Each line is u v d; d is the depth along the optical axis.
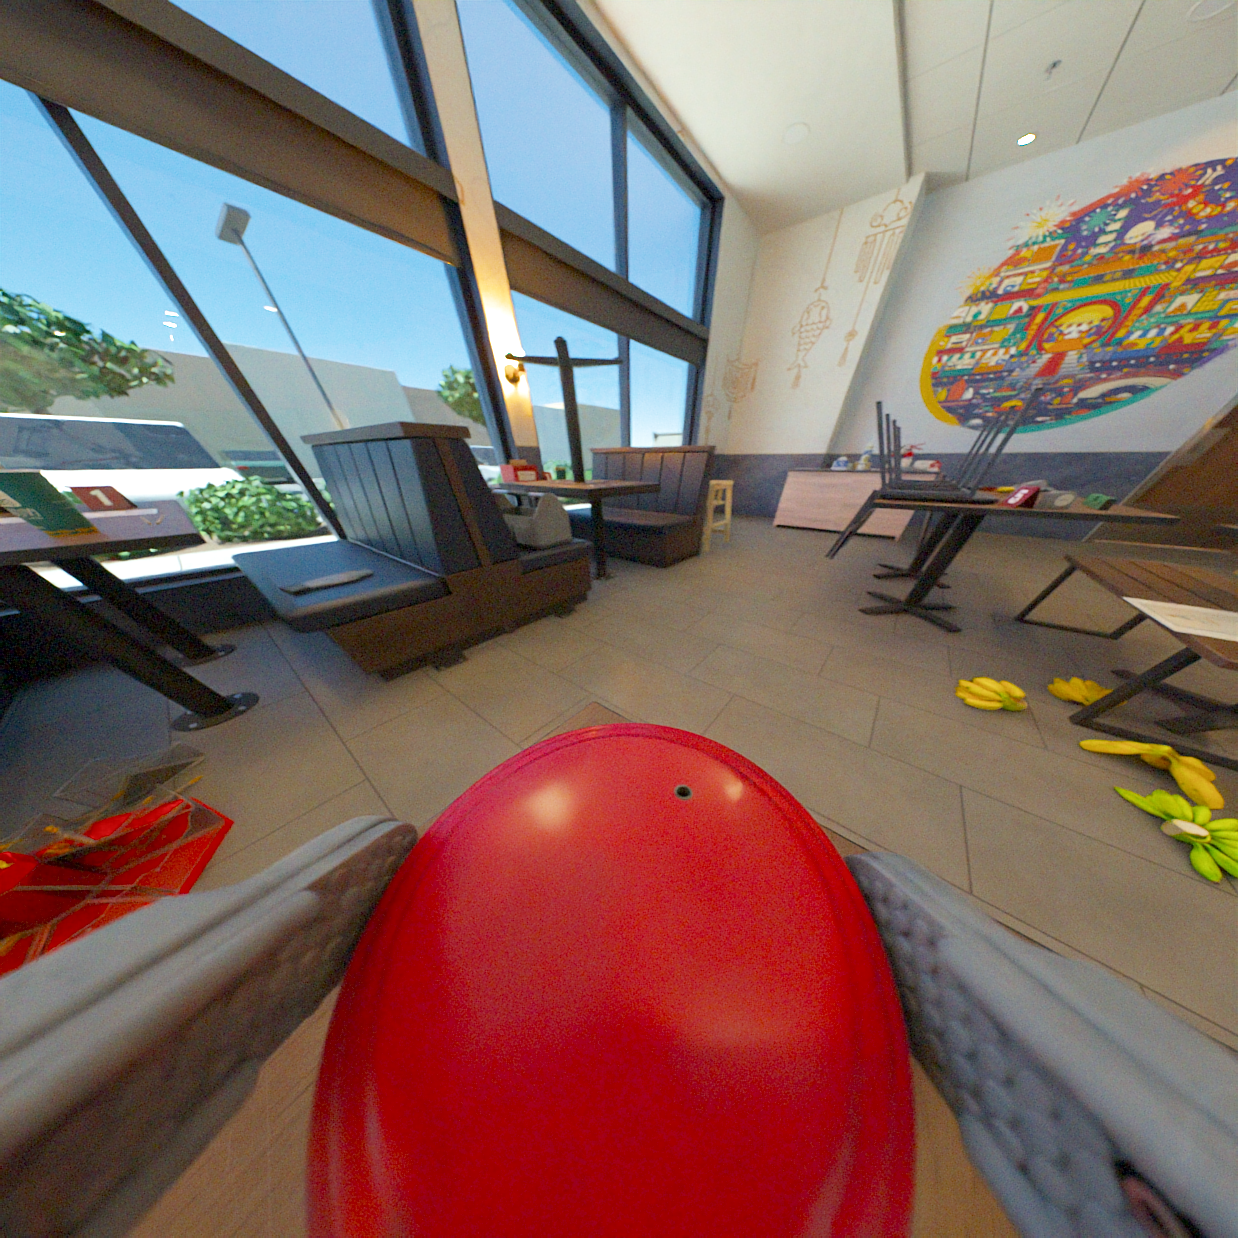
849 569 2.425
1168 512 3.002
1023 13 1.639
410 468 0.977
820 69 1.841
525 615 1.551
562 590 1.646
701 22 1.646
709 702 1.083
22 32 0.835
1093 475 3.045
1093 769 0.853
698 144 2.281
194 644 1.276
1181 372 2.542
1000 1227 0.068
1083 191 2.384
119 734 0.948
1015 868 0.644
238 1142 0.076
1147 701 1.096
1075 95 2.004
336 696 1.104
